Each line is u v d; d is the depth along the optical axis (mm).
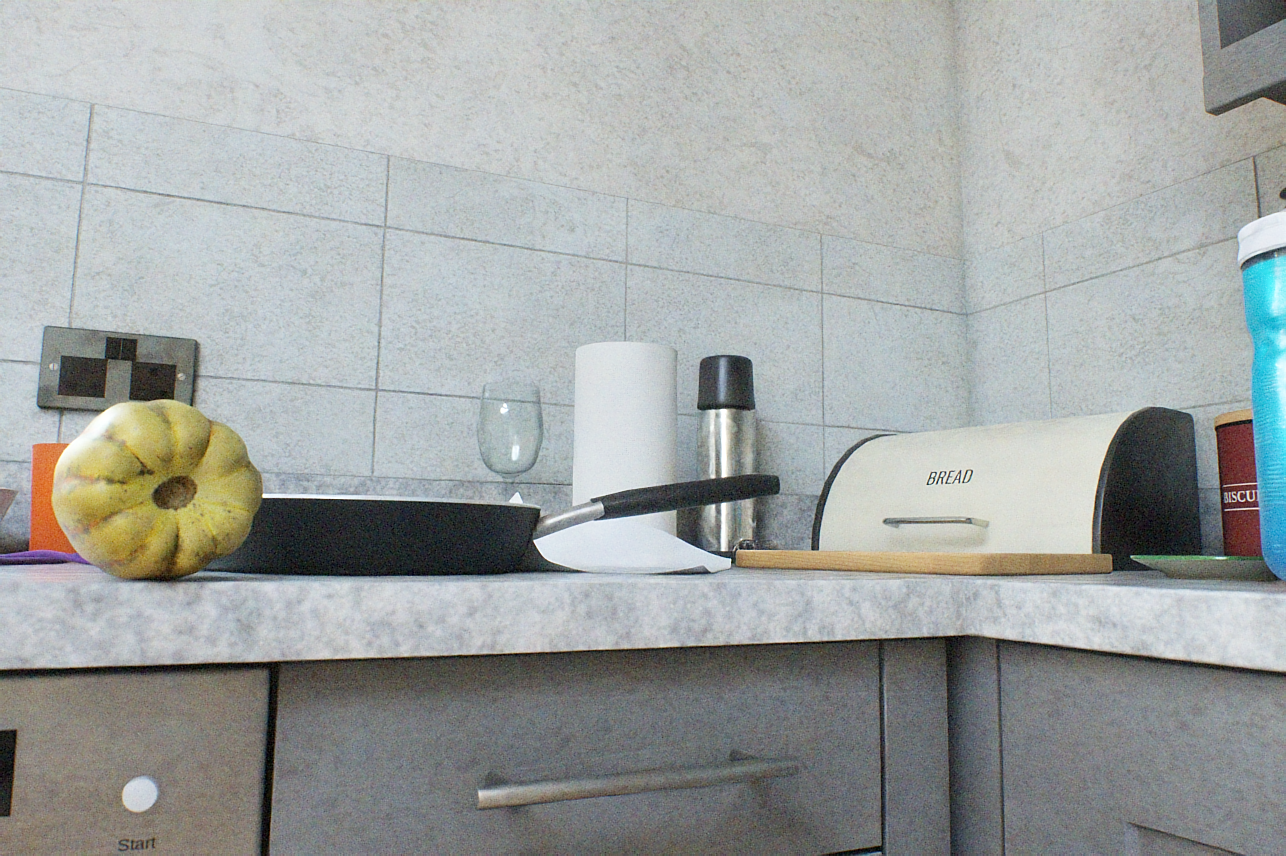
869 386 1421
